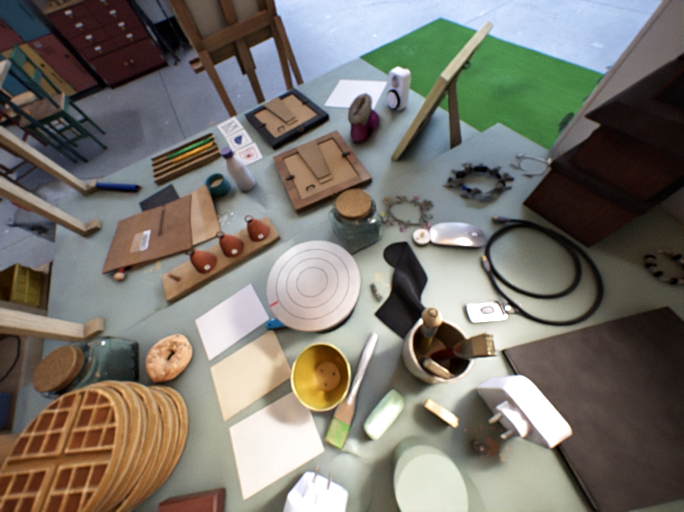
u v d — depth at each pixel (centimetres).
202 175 89.1
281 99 101.8
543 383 39.3
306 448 41.5
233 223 75.3
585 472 34.0
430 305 49.6
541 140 175.9
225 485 41.1
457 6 296.0
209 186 81.4
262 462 41.6
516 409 31.6
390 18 310.5
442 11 296.3
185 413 46.4
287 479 40.1
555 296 46.1
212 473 42.2
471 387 42.0
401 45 273.1
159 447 39.9
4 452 37.6
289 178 77.3
